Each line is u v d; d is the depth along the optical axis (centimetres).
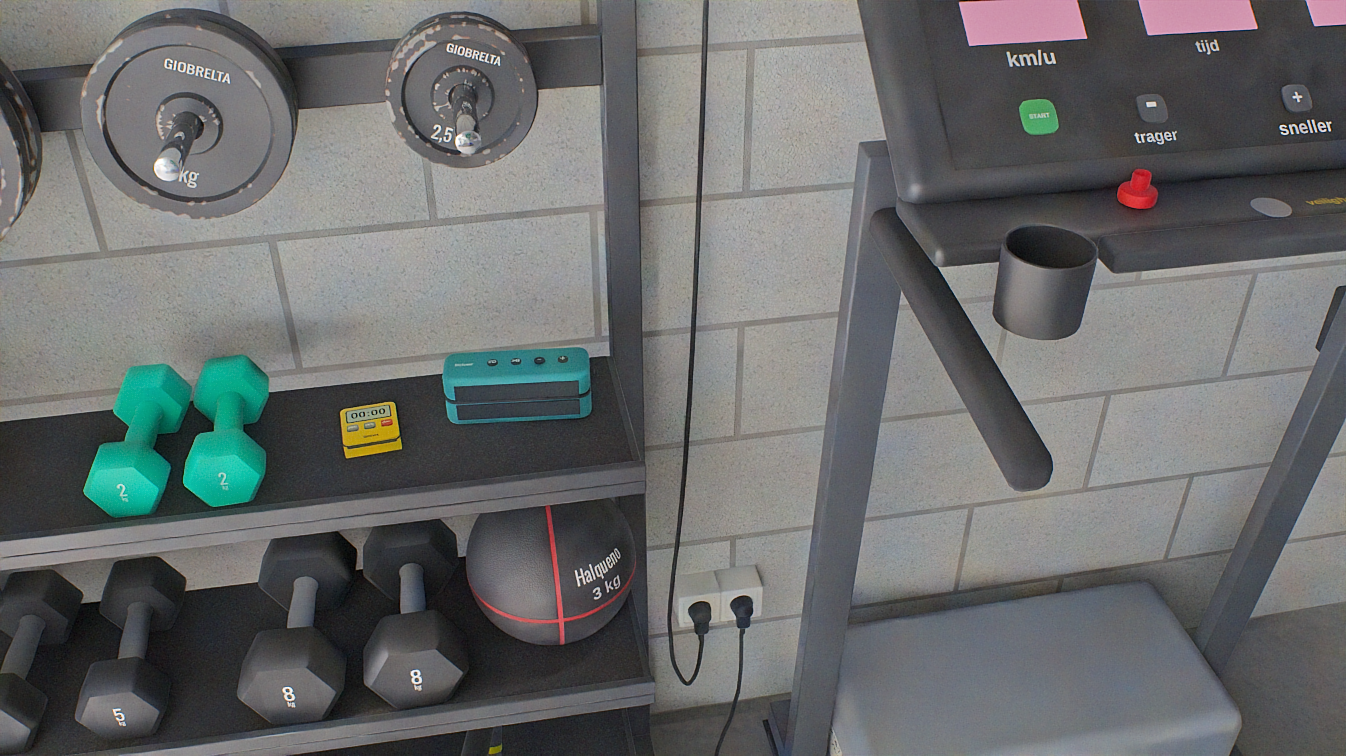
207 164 125.0
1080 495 201.0
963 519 199.1
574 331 164.4
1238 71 125.0
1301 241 113.8
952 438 188.2
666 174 153.4
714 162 153.7
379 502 133.2
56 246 143.9
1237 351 188.9
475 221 152.3
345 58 130.6
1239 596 186.3
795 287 166.8
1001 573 208.5
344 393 152.0
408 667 146.5
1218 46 125.5
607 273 155.2
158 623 160.6
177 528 130.2
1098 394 188.6
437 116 128.2
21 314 148.0
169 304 151.1
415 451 142.4
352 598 167.1
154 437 138.5
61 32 130.0
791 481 187.2
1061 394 187.2
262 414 148.5
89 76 117.6
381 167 145.9
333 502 132.2
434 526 163.5
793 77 148.9
